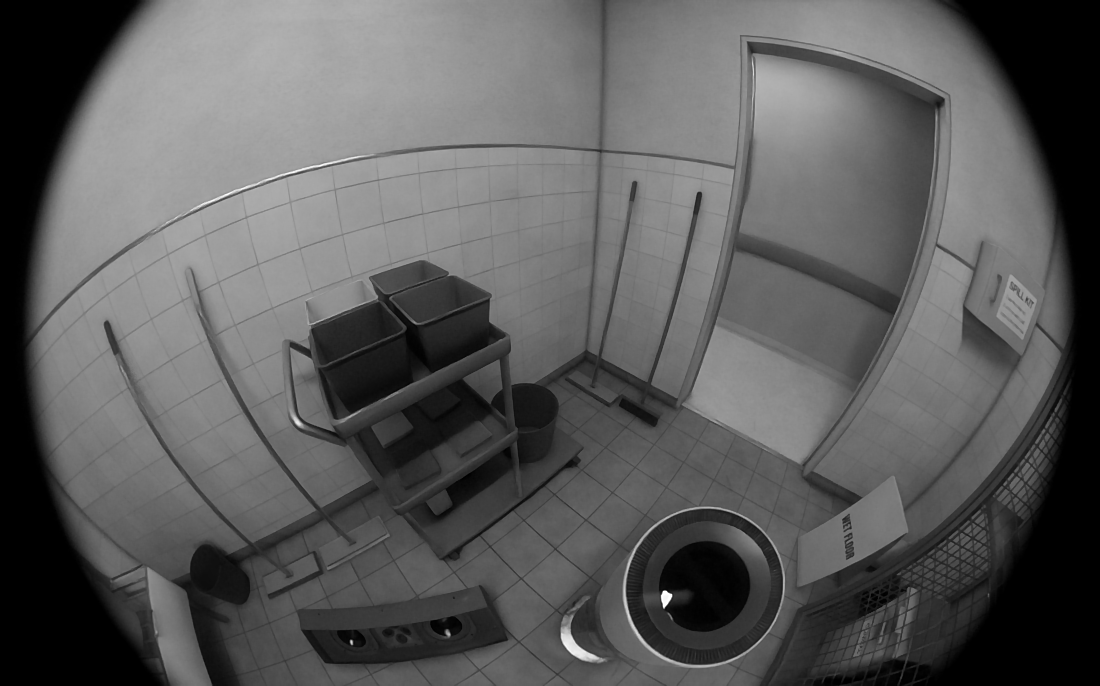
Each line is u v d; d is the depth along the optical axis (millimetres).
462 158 985
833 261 1672
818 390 1831
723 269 1307
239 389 649
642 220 1498
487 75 875
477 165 1042
